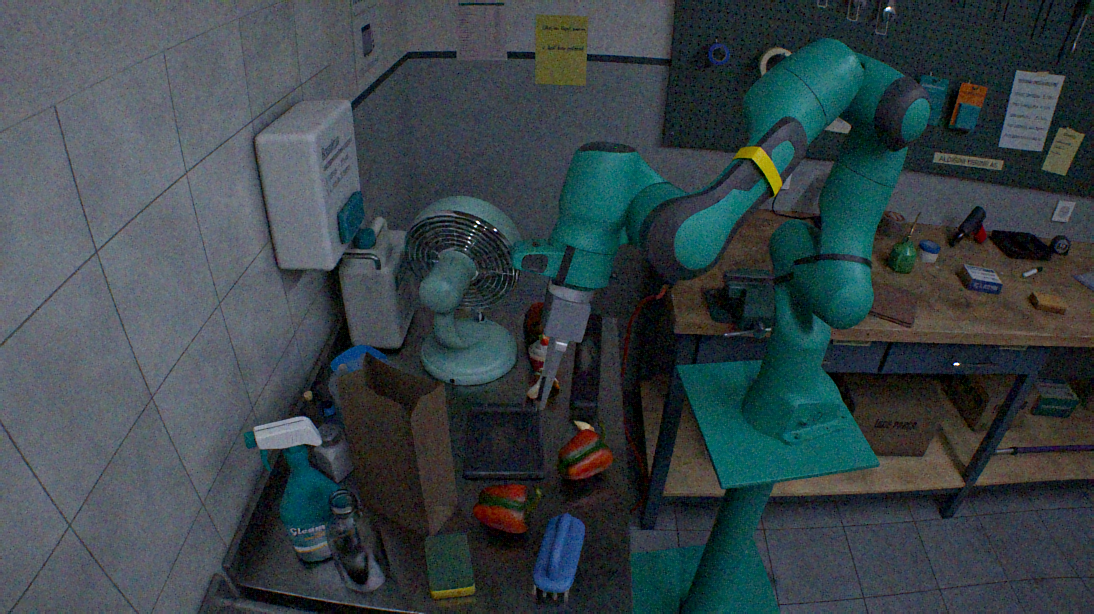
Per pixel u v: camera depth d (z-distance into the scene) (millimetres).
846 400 1971
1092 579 1681
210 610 754
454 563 880
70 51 493
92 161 544
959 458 1949
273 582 862
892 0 1525
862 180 910
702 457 2019
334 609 858
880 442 1953
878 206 925
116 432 602
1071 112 1660
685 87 1786
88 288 554
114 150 578
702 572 1529
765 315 1373
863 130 845
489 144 1953
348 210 1033
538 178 2006
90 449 554
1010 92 1656
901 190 1920
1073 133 1696
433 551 897
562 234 792
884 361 1563
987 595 1671
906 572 1791
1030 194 1864
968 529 1905
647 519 1977
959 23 1565
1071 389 2079
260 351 980
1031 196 1867
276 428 774
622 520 987
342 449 1020
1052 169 1777
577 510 1005
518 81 1836
